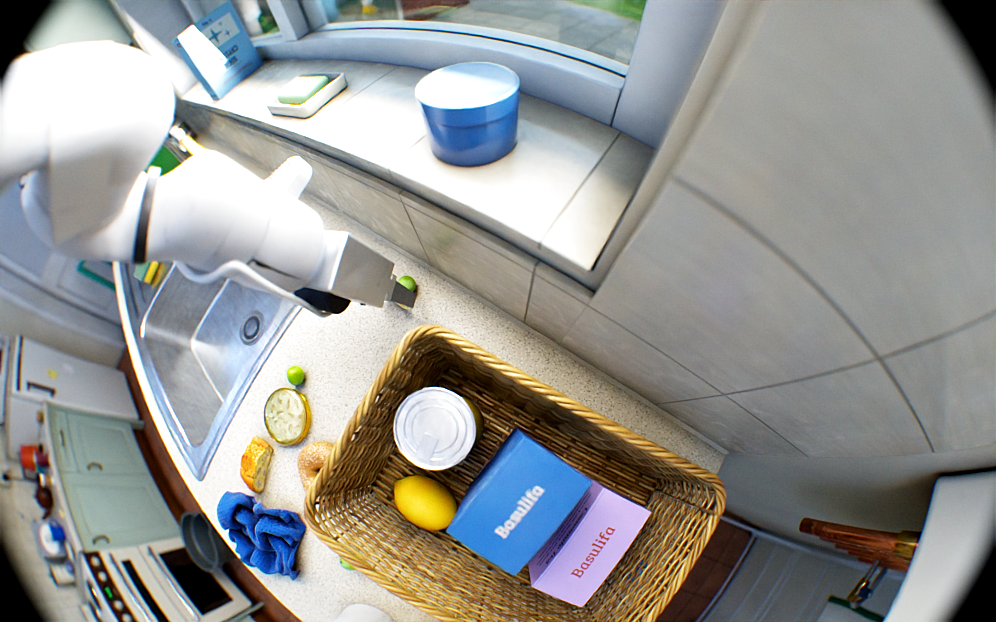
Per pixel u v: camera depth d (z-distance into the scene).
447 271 0.400
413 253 0.423
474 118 0.188
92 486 0.449
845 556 0.399
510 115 0.202
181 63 0.375
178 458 0.336
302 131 0.274
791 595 0.508
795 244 0.083
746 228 0.096
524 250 0.252
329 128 0.270
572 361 0.386
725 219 0.101
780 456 0.251
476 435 0.266
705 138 0.079
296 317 0.416
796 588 0.512
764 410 0.191
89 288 0.993
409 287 0.399
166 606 0.366
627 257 0.165
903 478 0.087
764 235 0.092
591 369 0.379
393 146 0.251
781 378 0.148
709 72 0.063
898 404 0.070
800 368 0.127
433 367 0.345
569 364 0.385
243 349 0.578
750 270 0.111
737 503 0.701
